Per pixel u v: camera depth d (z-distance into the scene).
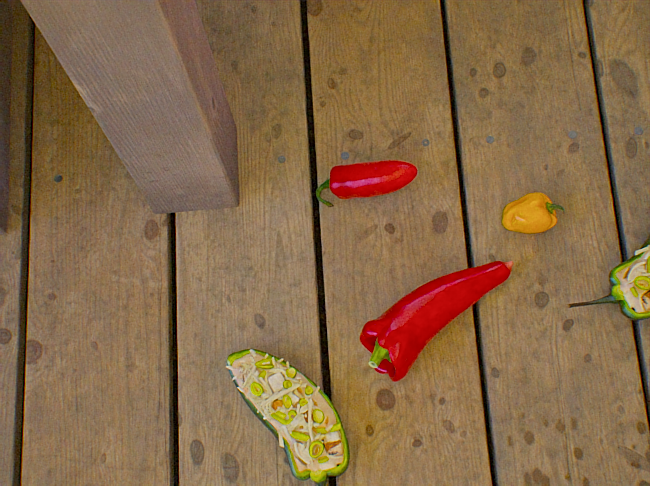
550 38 1.117
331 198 1.076
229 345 1.034
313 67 1.123
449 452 0.989
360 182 1.033
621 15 1.120
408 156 1.085
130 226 1.080
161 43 0.752
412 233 1.058
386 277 1.046
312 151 1.121
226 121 1.017
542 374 1.007
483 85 1.104
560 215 1.055
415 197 1.070
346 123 1.101
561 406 0.996
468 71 1.110
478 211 1.061
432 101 1.102
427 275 1.044
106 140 1.112
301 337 1.032
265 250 1.062
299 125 1.103
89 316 1.052
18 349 1.049
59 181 1.099
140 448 1.008
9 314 1.058
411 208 1.067
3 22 1.128
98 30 0.730
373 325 0.980
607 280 1.032
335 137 1.097
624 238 1.047
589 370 1.005
